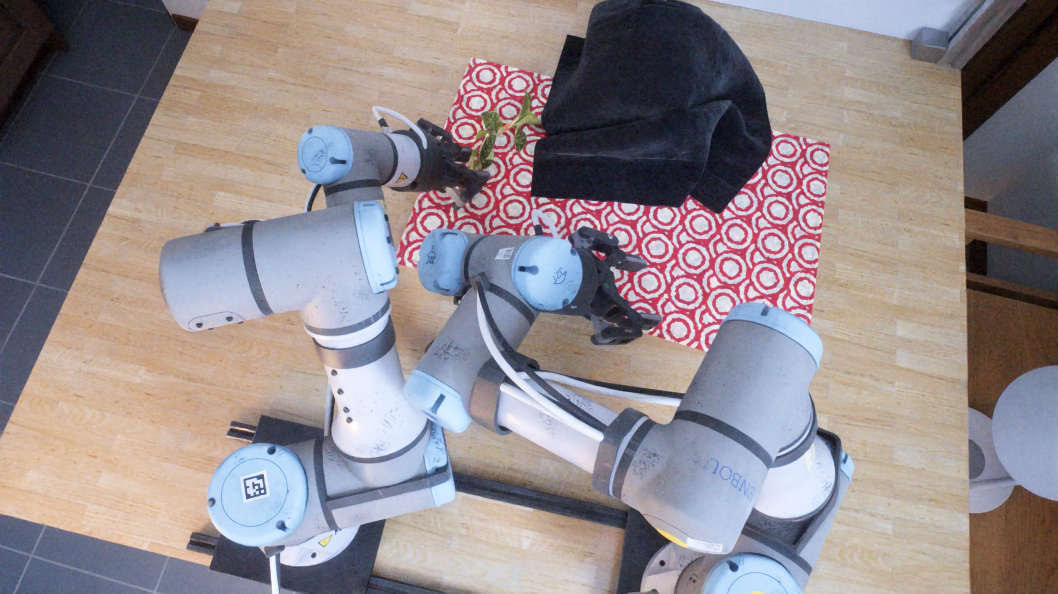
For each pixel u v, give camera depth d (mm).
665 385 926
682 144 983
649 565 808
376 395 620
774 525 655
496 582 834
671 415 912
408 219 1002
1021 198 1787
